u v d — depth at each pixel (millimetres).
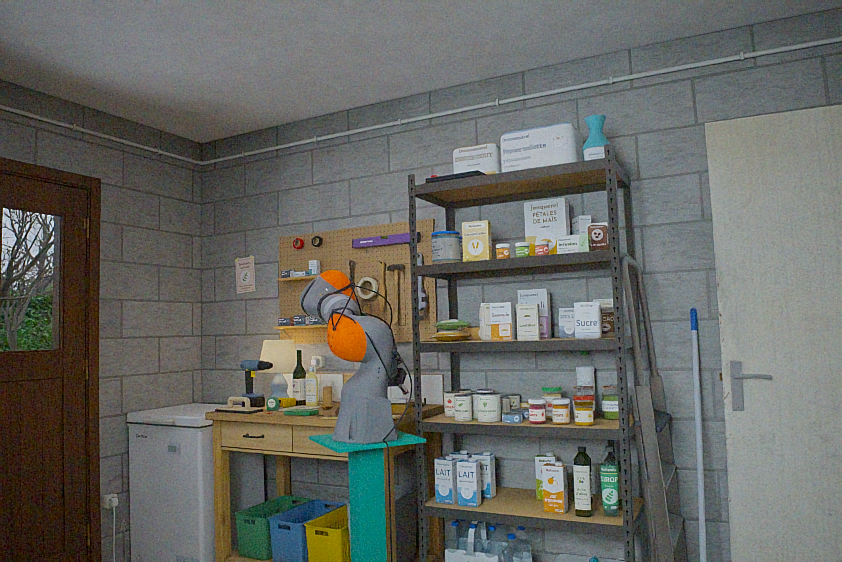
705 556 2303
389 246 3280
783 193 2331
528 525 2459
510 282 3000
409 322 3201
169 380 3650
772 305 2326
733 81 2596
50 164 3063
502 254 2616
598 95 2857
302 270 3529
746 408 2343
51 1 2211
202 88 3100
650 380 2648
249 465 3401
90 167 3266
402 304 3225
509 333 2601
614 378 2752
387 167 3349
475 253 2709
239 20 2435
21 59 2662
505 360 2988
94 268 3242
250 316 3723
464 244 2731
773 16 2501
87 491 3124
